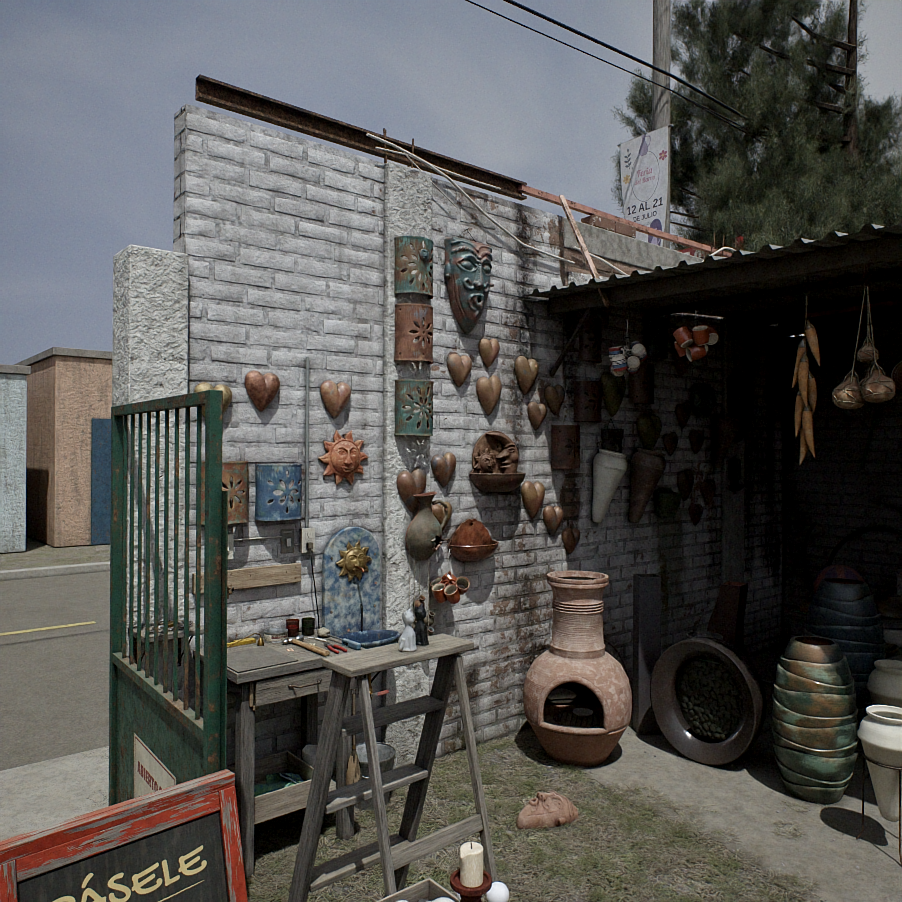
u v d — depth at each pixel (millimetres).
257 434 3558
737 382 6112
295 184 3681
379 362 3999
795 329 6607
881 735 3223
